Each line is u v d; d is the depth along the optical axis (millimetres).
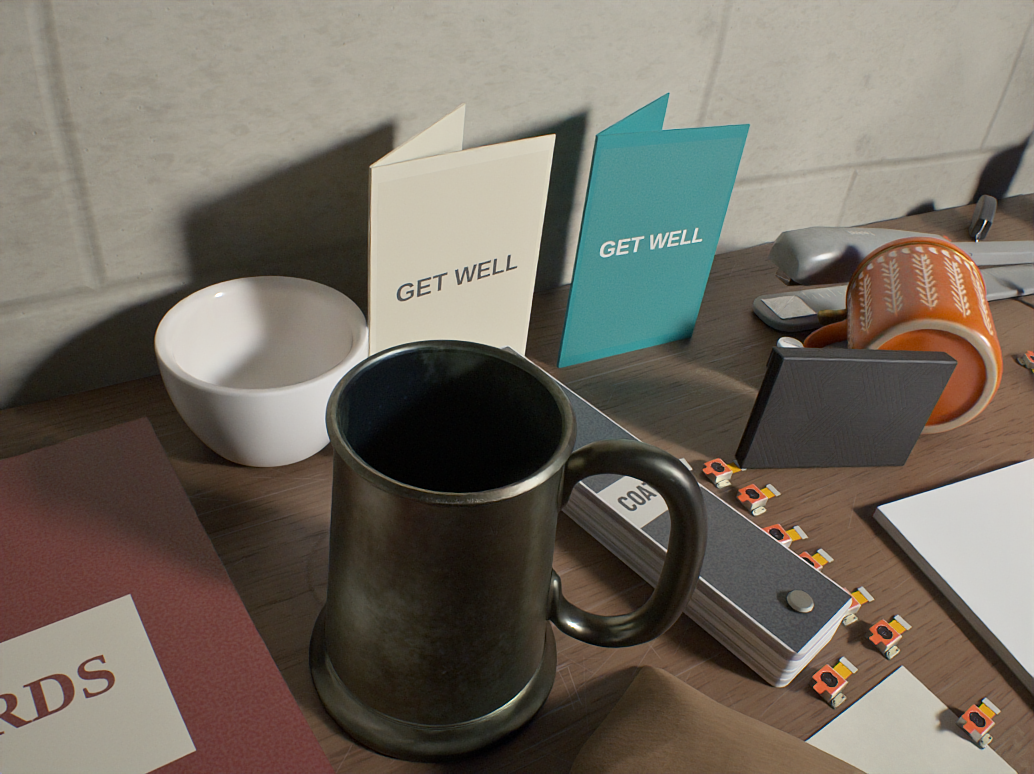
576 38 484
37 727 238
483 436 313
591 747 280
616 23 491
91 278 419
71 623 269
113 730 241
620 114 535
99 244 411
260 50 396
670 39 519
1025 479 458
